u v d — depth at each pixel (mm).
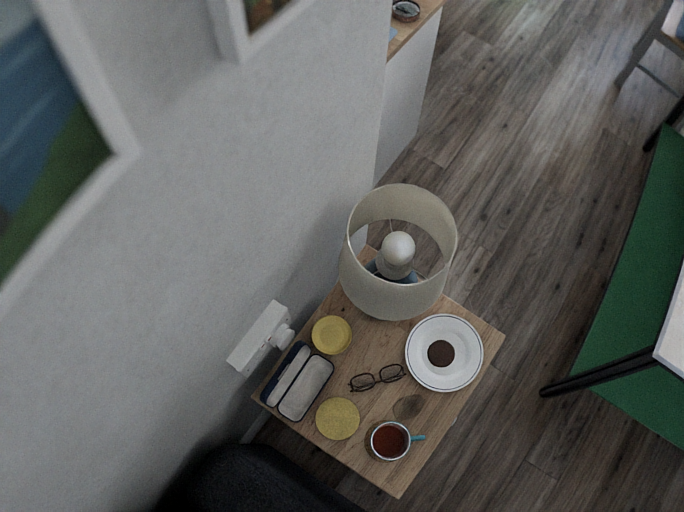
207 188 500
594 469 1504
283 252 826
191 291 603
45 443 459
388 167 1910
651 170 1681
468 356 1107
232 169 523
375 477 1019
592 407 1588
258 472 958
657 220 1603
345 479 1515
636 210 1638
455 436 1565
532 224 1844
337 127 712
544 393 1558
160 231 466
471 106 2041
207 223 543
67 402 465
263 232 701
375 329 1141
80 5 237
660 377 1395
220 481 939
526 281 1761
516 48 2182
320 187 800
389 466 1028
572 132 2007
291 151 626
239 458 968
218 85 412
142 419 682
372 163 980
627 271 1531
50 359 402
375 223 1840
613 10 2350
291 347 1125
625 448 1526
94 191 318
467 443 1555
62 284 370
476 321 1147
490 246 1810
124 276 451
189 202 484
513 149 1966
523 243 1815
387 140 1680
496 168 1931
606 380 1178
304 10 450
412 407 1076
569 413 1583
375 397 1085
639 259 1547
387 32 655
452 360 1103
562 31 2248
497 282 1760
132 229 422
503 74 2116
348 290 936
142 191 405
